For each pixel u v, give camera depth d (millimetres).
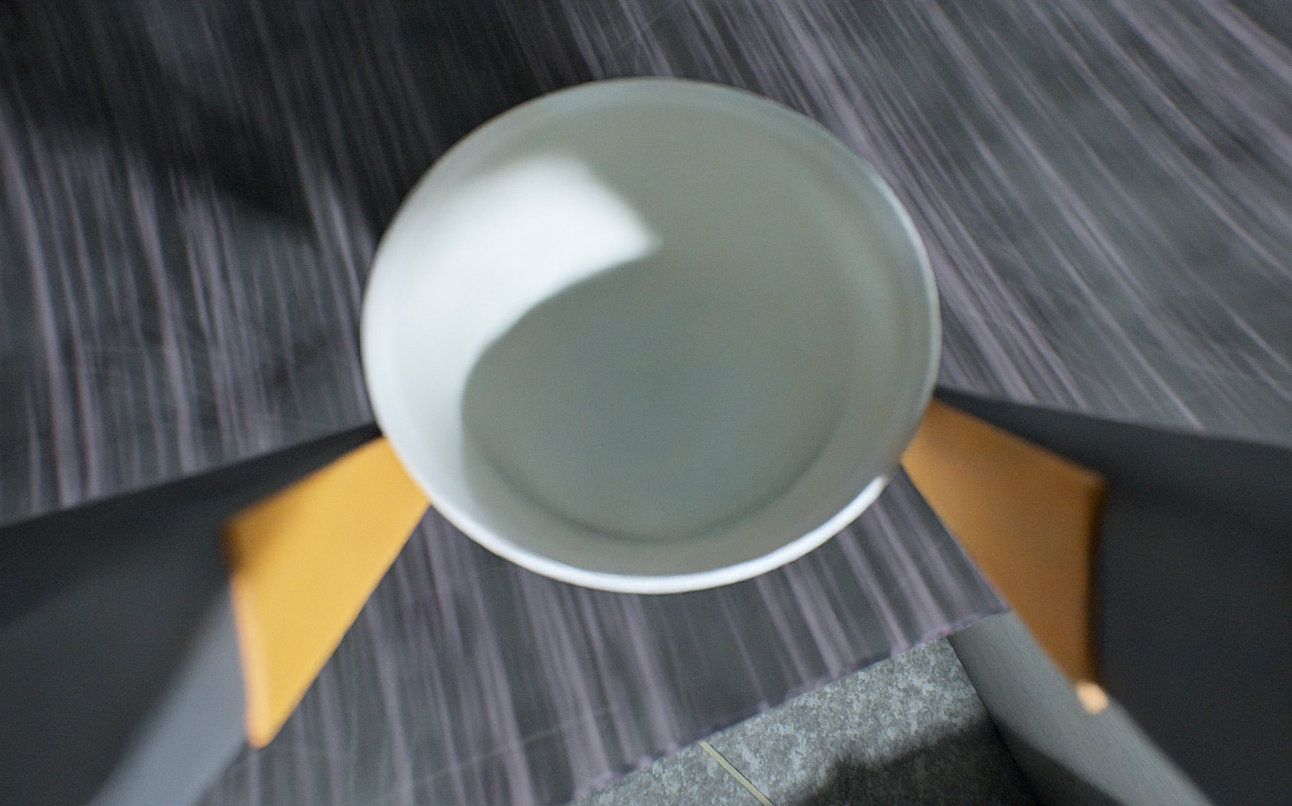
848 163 113
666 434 152
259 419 169
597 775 140
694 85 118
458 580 154
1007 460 76
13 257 185
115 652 54
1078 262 188
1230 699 52
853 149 203
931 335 100
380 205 193
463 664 148
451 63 214
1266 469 60
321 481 79
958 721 797
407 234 108
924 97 210
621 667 148
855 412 106
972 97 210
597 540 96
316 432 168
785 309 137
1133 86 210
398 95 209
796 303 133
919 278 105
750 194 126
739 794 767
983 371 175
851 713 798
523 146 118
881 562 157
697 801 764
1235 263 187
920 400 96
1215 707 54
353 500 86
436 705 145
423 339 107
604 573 87
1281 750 50
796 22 222
